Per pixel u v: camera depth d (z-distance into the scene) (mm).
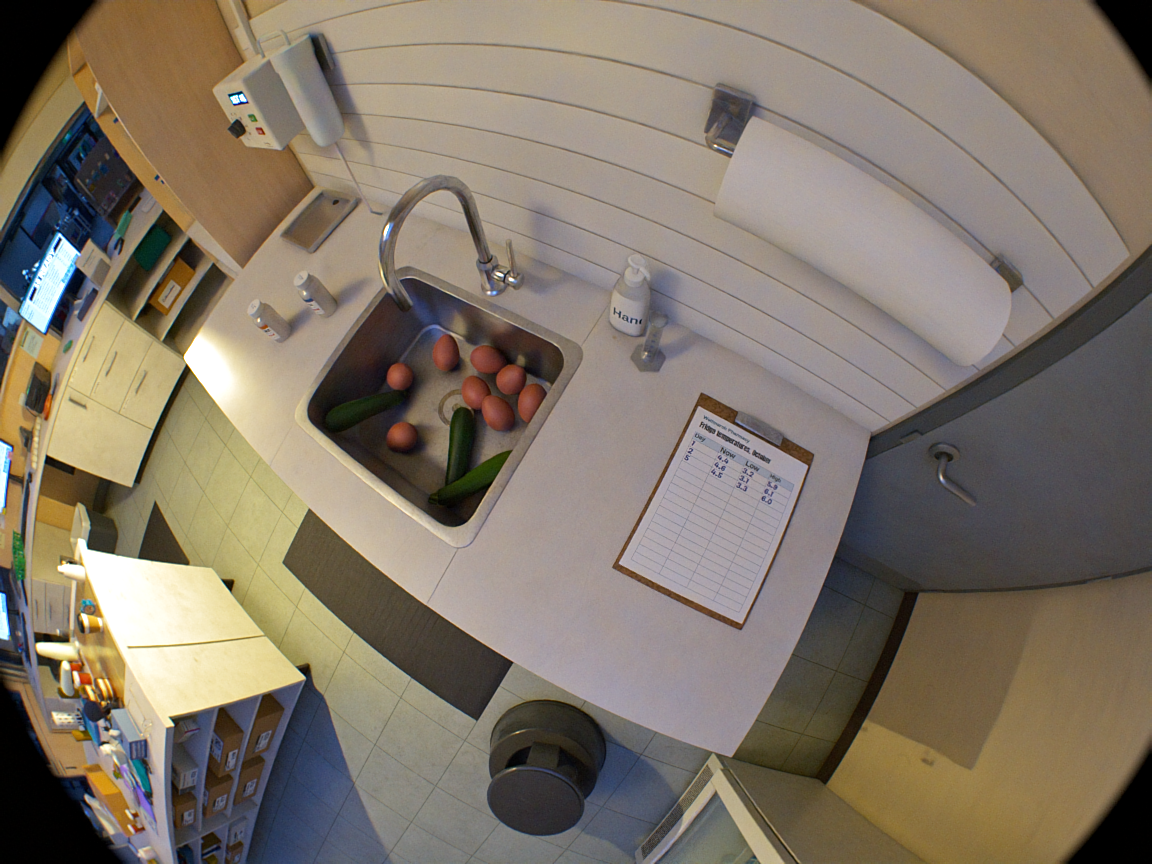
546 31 311
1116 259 119
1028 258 222
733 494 611
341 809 995
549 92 394
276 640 1267
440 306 806
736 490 613
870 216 242
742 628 548
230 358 694
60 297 654
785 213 272
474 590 566
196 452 1532
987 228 241
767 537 589
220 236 698
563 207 586
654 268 614
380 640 1305
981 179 208
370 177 737
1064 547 448
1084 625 377
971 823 302
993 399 392
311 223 811
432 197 717
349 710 1197
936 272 234
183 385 1664
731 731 491
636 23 270
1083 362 227
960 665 820
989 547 675
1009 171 177
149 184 801
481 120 479
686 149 393
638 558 580
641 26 271
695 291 612
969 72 135
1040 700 397
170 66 255
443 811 1062
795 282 481
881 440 648
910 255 239
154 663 526
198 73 345
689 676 525
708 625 551
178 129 398
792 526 598
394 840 965
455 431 770
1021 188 178
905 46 159
